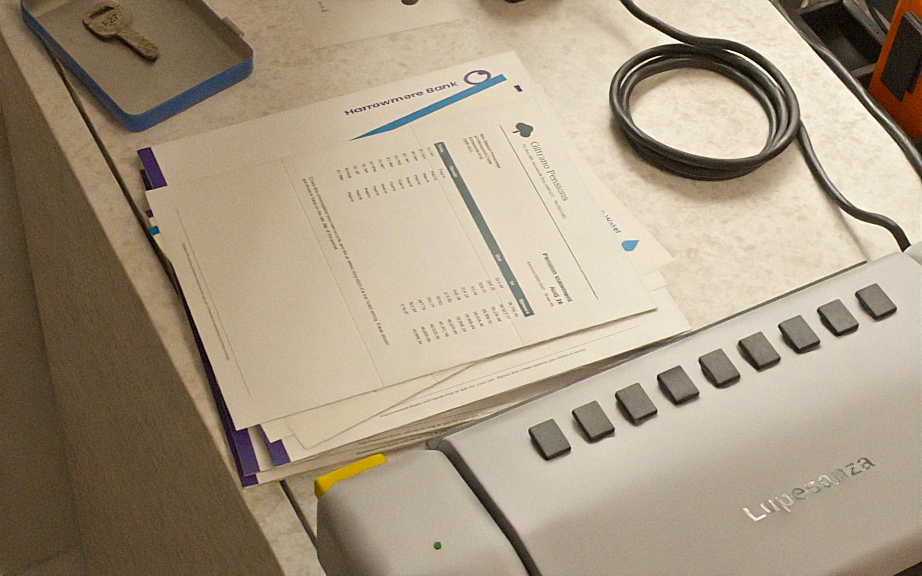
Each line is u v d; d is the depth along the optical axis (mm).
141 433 960
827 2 1162
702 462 713
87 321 1000
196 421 808
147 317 832
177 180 870
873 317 773
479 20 972
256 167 877
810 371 750
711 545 695
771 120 933
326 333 816
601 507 696
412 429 793
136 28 946
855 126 941
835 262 880
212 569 901
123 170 883
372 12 969
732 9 993
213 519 852
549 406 737
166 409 867
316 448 778
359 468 734
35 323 1246
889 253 886
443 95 921
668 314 840
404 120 906
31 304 1229
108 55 932
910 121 1098
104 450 1113
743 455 717
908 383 747
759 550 697
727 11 991
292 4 969
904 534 711
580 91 943
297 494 772
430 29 964
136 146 894
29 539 1440
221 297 825
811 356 756
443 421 797
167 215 854
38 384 1298
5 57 951
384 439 789
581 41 967
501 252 855
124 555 1195
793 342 759
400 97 917
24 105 948
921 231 897
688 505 702
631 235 868
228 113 913
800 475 717
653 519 697
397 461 719
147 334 846
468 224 864
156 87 920
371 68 942
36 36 940
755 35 981
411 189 876
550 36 968
